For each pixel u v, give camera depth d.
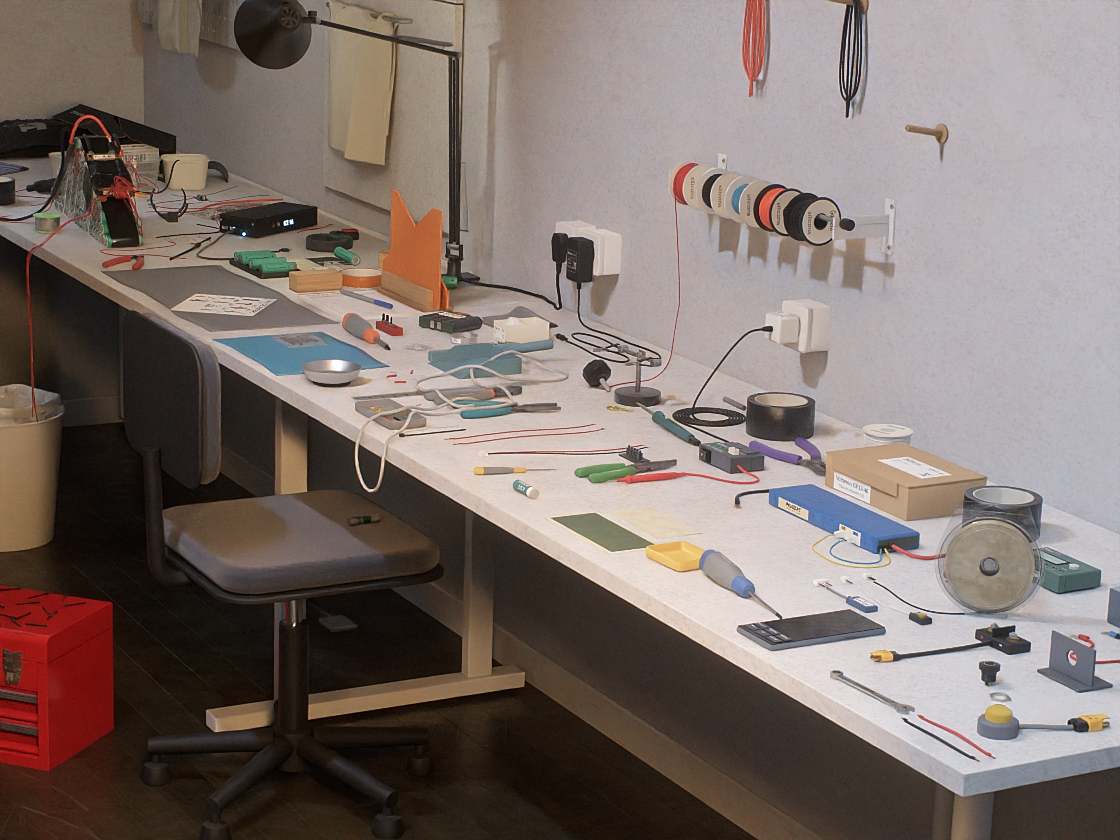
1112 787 3.400
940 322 3.643
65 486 6.079
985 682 2.760
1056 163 3.388
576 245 4.410
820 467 3.571
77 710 4.442
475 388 3.944
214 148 6.109
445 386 4.007
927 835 3.782
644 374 4.132
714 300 4.176
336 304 4.558
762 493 3.467
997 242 3.513
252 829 4.163
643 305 4.380
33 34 6.347
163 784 4.329
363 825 4.193
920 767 2.571
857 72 3.737
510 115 4.751
